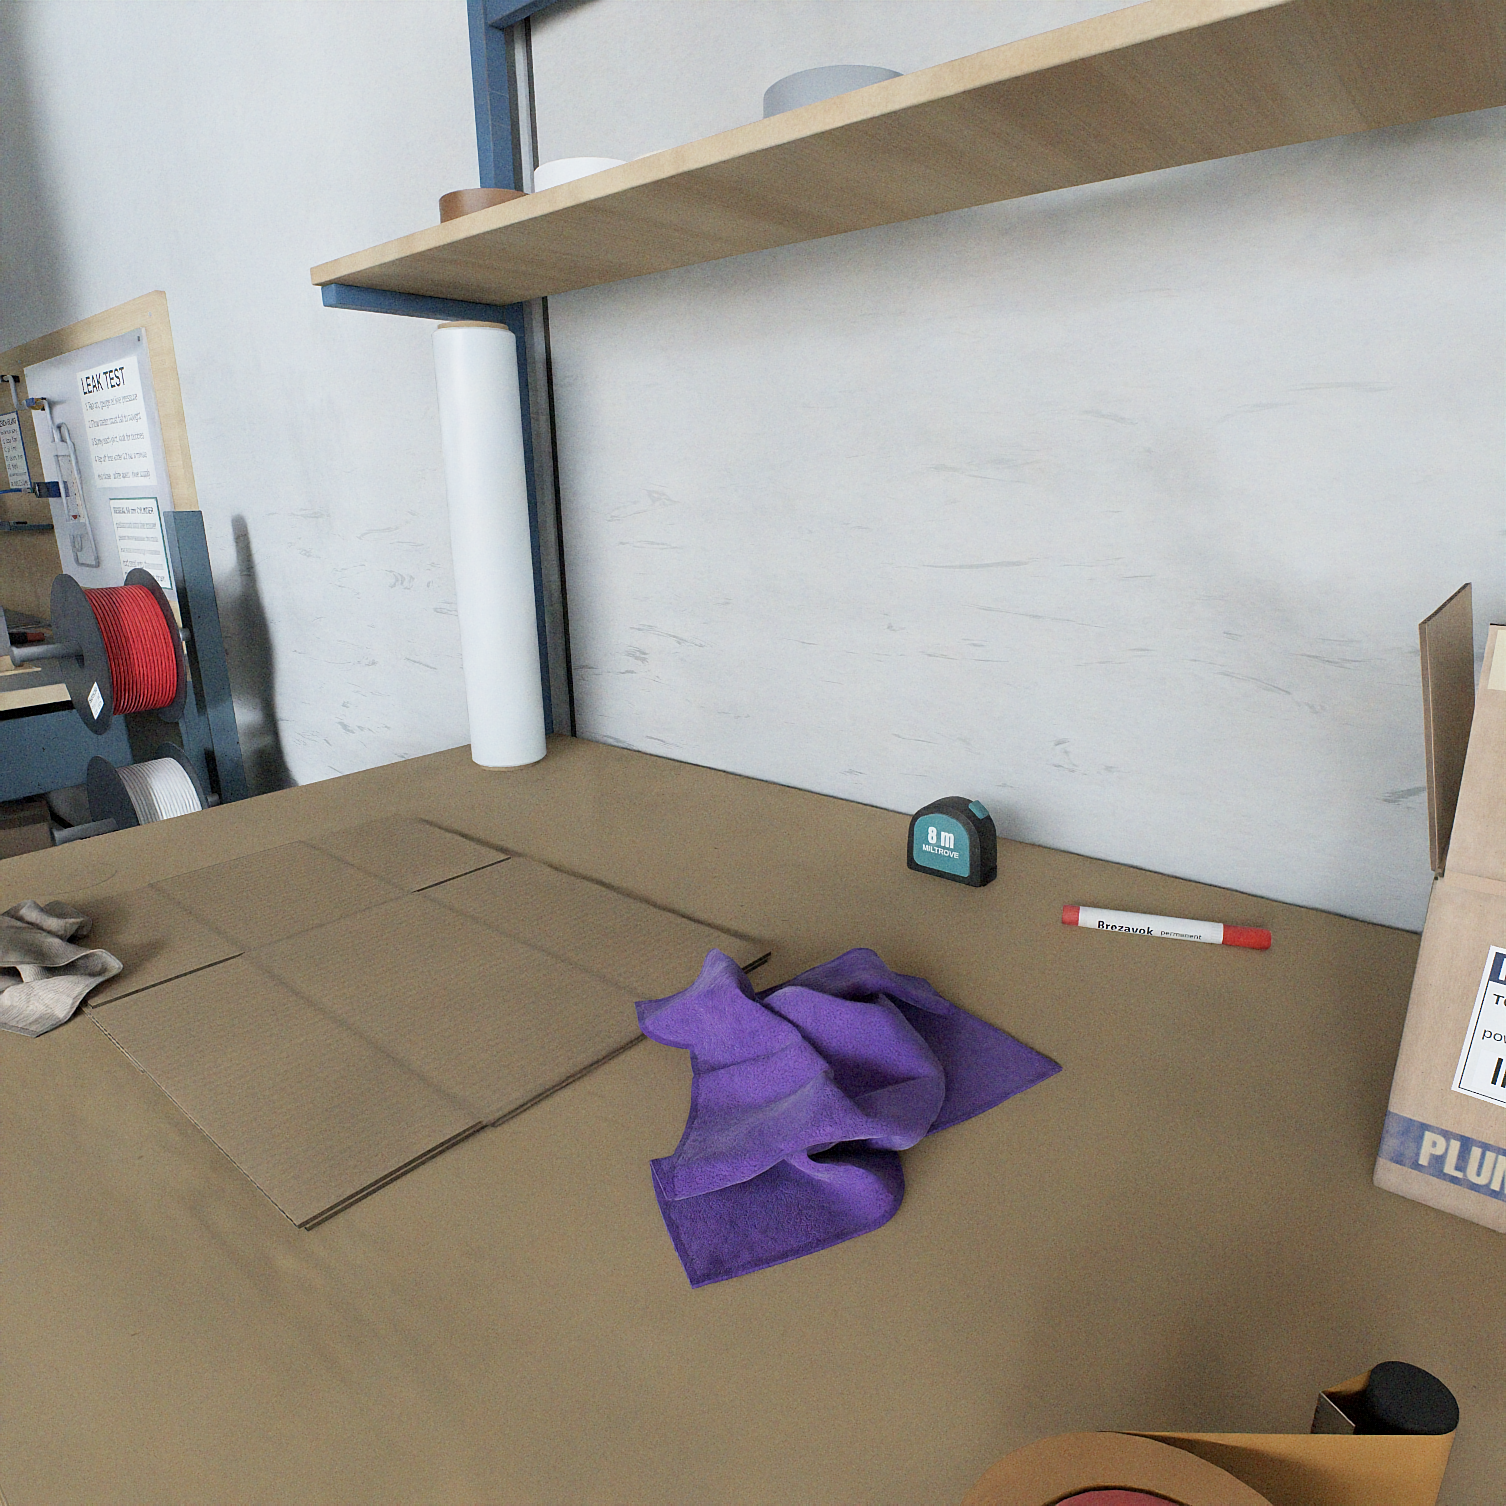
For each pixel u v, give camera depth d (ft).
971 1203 1.485
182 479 6.446
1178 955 2.243
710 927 2.430
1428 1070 1.405
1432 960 1.371
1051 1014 2.008
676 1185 1.486
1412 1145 1.441
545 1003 2.038
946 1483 1.062
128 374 6.596
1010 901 2.549
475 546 3.531
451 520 3.559
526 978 2.142
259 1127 1.647
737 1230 1.428
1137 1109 1.698
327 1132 1.633
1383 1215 1.435
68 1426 1.133
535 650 3.757
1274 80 1.696
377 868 2.774
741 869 2.791
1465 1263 1.340
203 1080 1.781
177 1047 1.888
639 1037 1.933
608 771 3.761
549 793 3.505
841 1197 1.492
